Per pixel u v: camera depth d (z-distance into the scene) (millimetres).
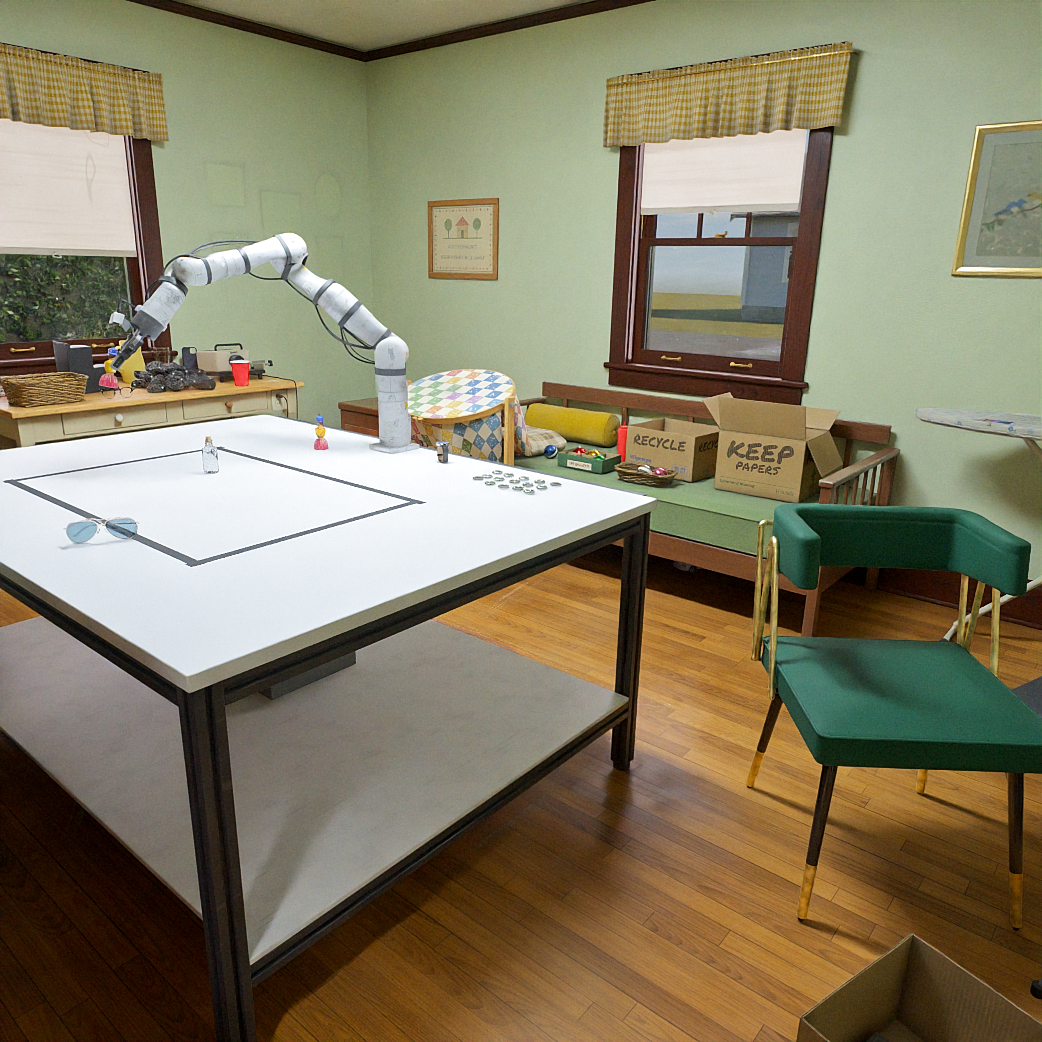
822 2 3306
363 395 5509
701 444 3519
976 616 2006
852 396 3558
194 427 2857
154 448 2523
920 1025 1490
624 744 2249
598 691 2232
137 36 3980
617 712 2169
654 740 2433
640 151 3959
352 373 5401
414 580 1503
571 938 1705
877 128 3275
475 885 1846
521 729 2039
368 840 1633
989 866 1940
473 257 4760
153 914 1745
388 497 2041
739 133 3533
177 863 1560
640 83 3801
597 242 4215
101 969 1607
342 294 2440
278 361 4951
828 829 2058
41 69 3634
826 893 1844
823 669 1872
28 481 2118
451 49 4554
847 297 3485
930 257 3251
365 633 1414
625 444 3865
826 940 1714
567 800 2149
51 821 2027
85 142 3910
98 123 3850
